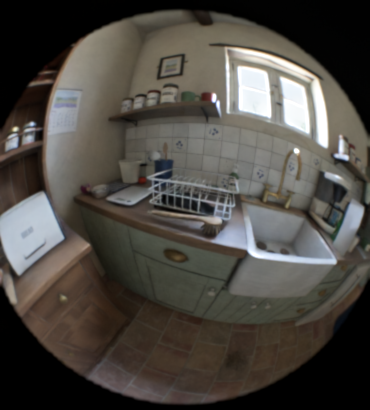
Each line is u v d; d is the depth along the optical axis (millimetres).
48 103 128
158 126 769
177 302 677
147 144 850
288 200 611
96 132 619
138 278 680
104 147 737
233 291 402
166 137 791
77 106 379
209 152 741
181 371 289
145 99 619
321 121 349
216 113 560
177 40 340
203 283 489
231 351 428
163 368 304
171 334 609
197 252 424
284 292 323
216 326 675
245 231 406
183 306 683
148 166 919
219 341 538
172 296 655
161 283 619
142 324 657
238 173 731
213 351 456
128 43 274
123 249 591
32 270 137
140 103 614
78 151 543
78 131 484
